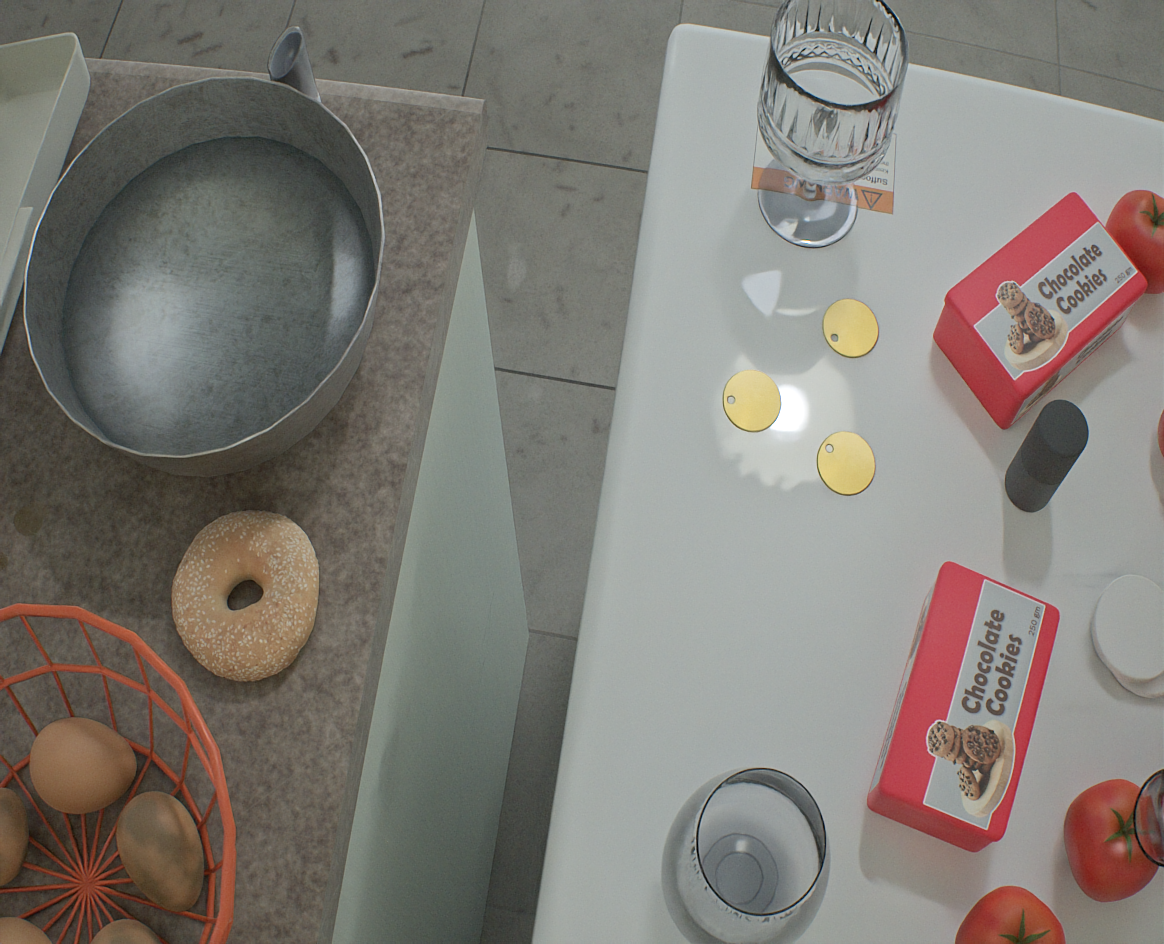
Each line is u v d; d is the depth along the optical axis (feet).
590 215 6.249
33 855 2.291
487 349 3.464
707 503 2.730
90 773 2.203
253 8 6.732
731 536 2.705
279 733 2.374
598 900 2.458
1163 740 2.535
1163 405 2.794
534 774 5.356
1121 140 3.038
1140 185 2.993
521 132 6.417
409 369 2.622
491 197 6.290
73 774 2.189
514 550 4.640
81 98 2.717
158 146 2.607
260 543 2.405
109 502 2.533
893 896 2.448
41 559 2.493
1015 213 2.964
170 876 2.155
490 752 4.684
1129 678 2.530
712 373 2.830
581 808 2.520
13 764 2.351
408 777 3.080
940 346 2.834
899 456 2.760
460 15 6.678
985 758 2.374
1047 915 2.269
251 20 6.703
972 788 2.356
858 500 2.728
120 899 2.266
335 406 2.597
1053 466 2.517
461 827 4.144
